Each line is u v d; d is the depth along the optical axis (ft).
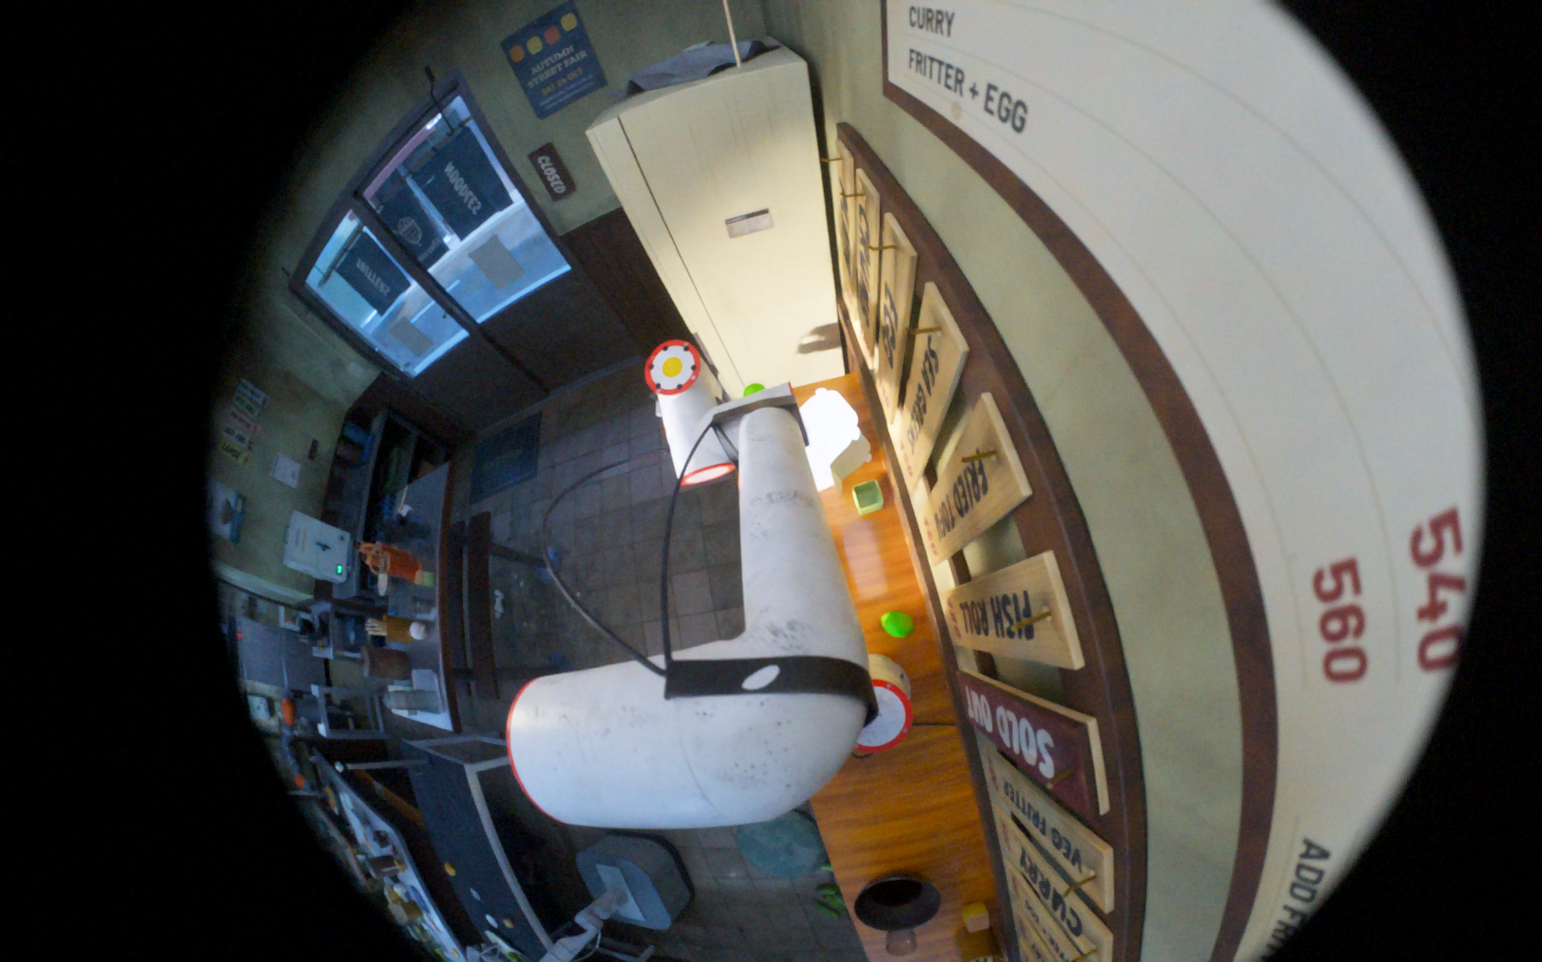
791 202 2.037
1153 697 0.437
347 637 3.288
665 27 1.982
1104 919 0.348
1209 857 0.200
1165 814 0.343
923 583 2.237
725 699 0.534
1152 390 0.345
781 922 3.391
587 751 0.471
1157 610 0.436
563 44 1.609
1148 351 0.334
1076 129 0.279
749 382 3.673
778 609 0.724
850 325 2.877
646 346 6.828
